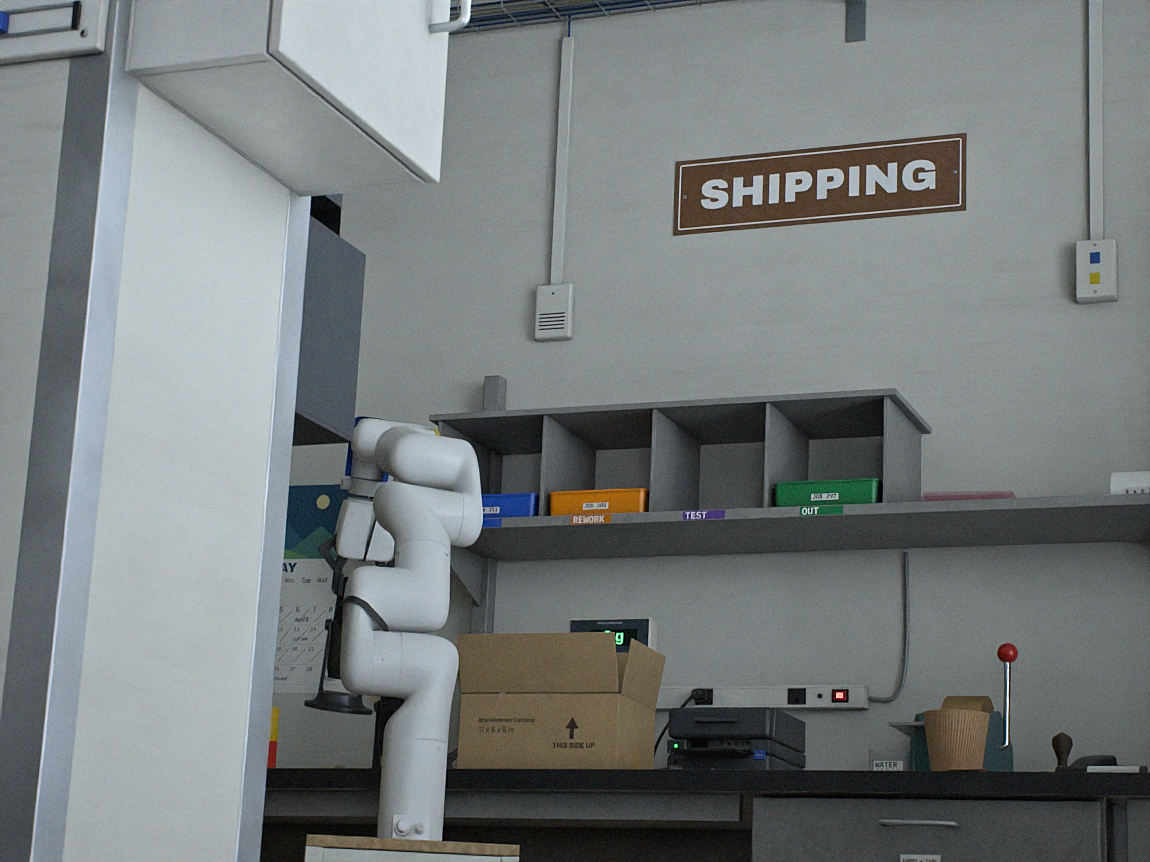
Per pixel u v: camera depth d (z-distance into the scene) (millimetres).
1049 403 4332
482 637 3814
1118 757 4126
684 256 4684
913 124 4573
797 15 4727
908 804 3486
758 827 3562
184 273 1723
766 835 3554
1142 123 4403
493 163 4902
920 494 4336
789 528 4215
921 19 4624
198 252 1744
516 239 4836
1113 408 4286
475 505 3612
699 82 4771
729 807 3605
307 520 4850
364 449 3903
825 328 4533
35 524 1569
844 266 4551
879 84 4622
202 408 1738
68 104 1648
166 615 1675
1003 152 4490
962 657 4272
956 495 4353
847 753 4305
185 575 1703
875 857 3485
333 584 4006
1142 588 4184
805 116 4664
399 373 4858
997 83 4530
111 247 1629
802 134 4656
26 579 1560
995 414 4364
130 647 1629
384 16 1775
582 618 4423
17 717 1536
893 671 4312
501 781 3702
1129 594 4190
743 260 4634
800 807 3545
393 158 1806
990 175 4488
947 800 3467
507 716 3799
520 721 3790
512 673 3803
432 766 3347
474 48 4991
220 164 1782
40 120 1656
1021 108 4499
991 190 4479
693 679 4451
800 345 4543
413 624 3443
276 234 1861
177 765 1680
